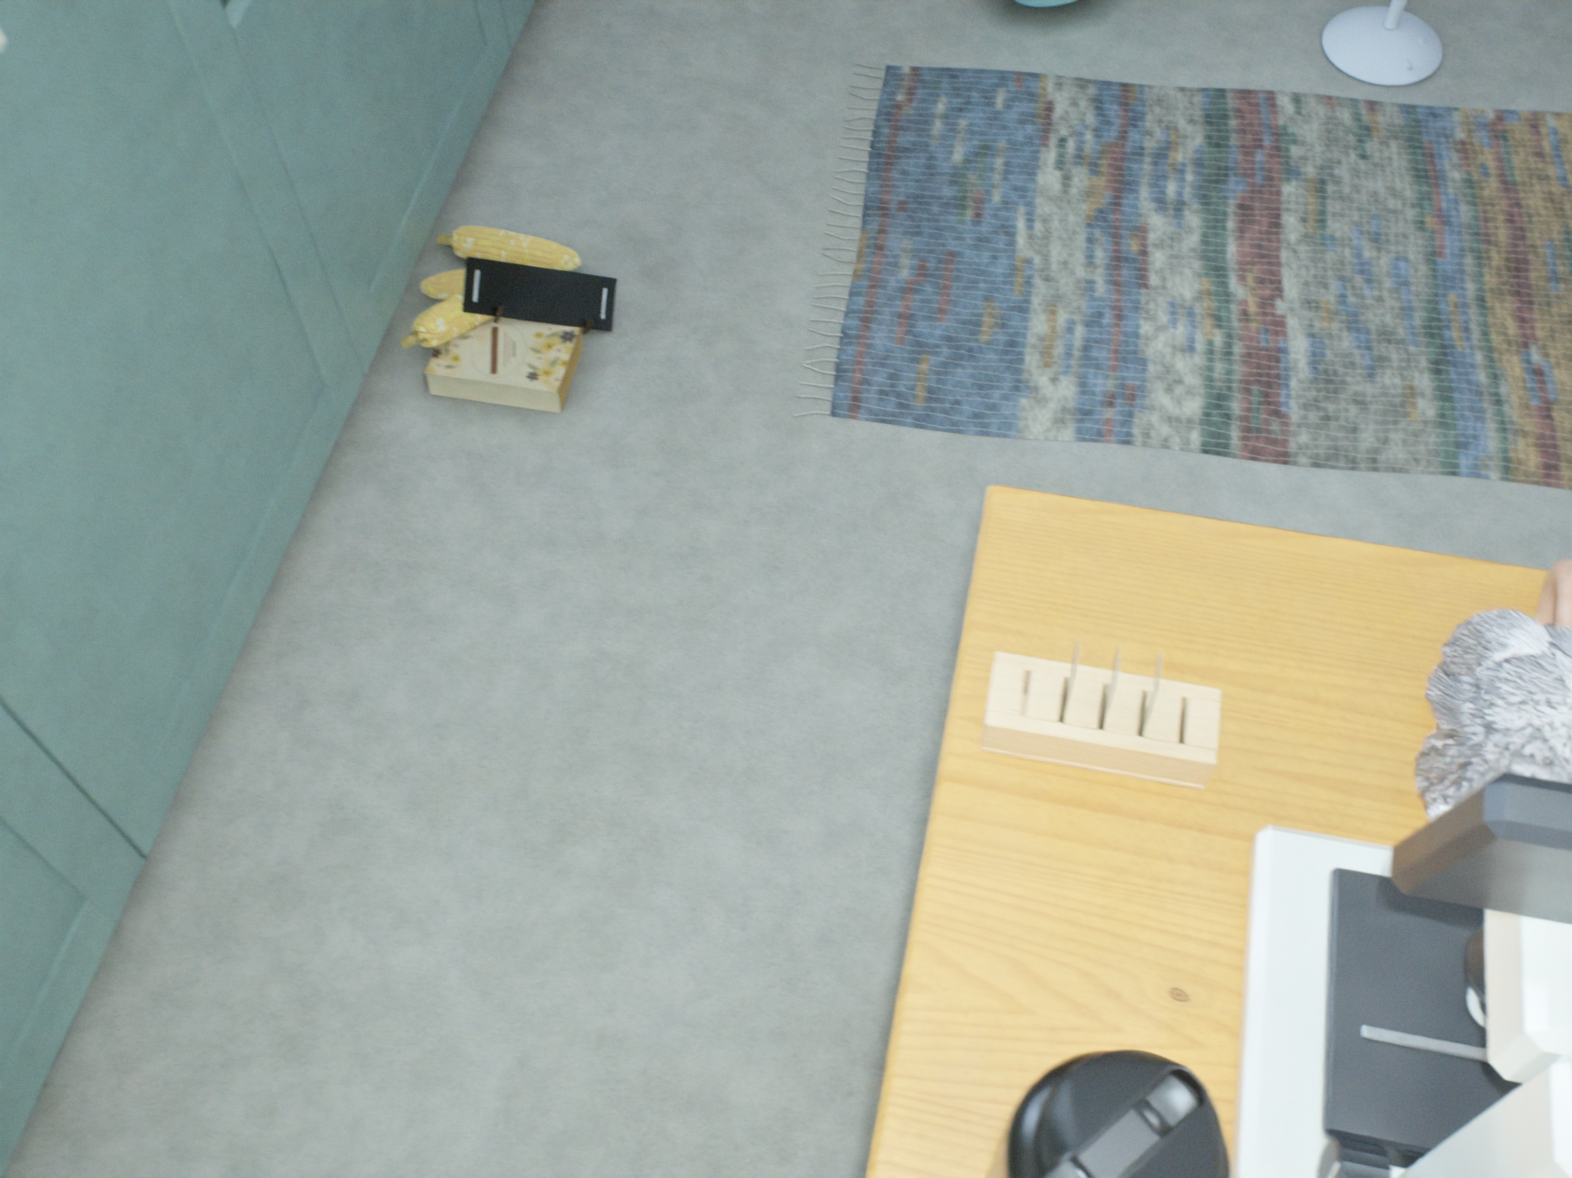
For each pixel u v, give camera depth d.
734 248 2.174
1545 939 0.591
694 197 2.228
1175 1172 0.588
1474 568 0.974
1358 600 0.964
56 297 1.305
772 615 1.857
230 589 1.684
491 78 2.182
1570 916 0.577
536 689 1.810
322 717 1.797
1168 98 2.313
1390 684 0.932
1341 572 0.975
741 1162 1.527
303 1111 1.562
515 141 2.296
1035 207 2.198
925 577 1.881
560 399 2.015
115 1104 1.569
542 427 2.014
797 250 2.170
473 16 2.092
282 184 1.645
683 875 1.686
